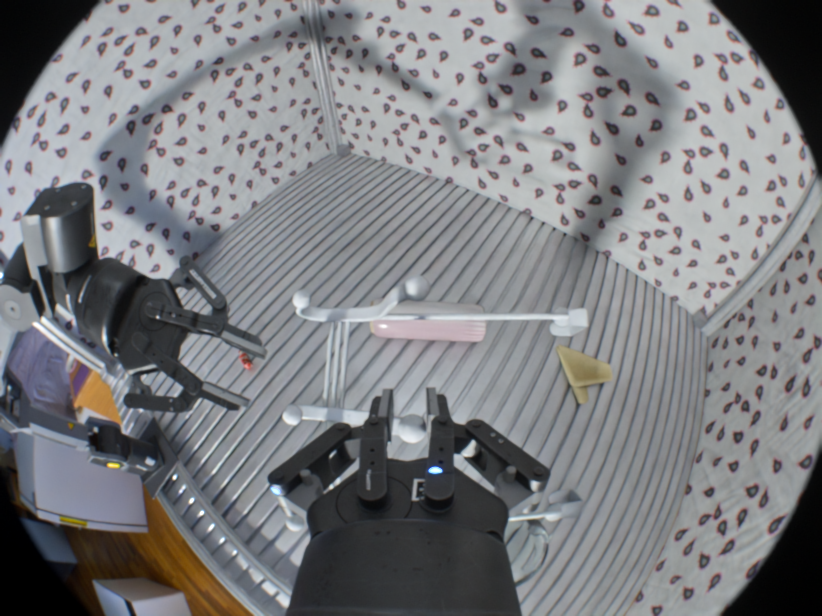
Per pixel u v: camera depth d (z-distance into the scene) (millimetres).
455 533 65
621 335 547
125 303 149
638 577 257
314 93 765
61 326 363
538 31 348
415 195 814
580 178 574
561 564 319
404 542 61
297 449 464
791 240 168
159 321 168
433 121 703
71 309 121
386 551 58
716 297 462
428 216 760
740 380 312
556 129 519
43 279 96
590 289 616
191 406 173
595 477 399
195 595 713
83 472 611
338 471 142
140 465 351
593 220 632
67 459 534
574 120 473
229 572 317
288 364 552
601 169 518
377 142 880
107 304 130
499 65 469
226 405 181
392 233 743
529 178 671
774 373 199
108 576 524
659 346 527
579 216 653
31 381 763
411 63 577
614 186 524
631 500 358
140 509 912
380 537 63
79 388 507
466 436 148
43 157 161
